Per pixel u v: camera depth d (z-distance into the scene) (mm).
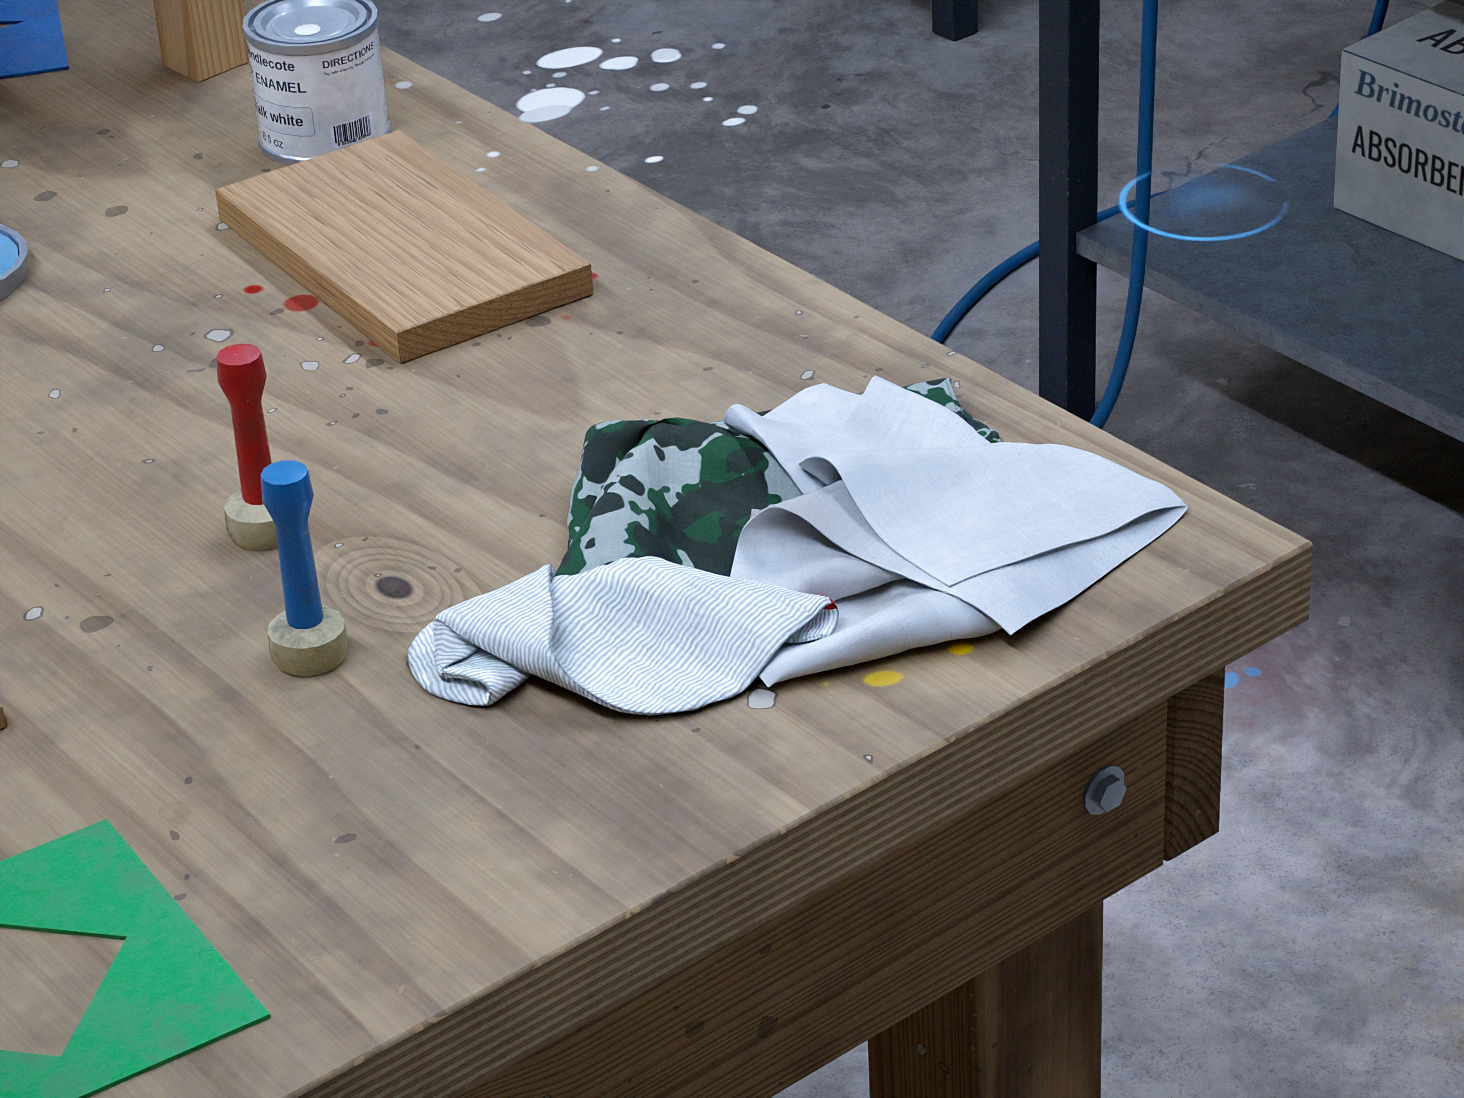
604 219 1825
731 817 1381
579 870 1357
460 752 1427
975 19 4028
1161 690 1501
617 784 1403
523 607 1464
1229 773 2806
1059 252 3152
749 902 1377
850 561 1499
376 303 1719
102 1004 1299
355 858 1370
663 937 1352
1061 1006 1692
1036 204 3666
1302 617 1548
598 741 1429
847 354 1691
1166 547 1531
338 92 1875
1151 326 3433
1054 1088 1717
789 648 1462
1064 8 3014
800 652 1452
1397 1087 2481
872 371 1675
